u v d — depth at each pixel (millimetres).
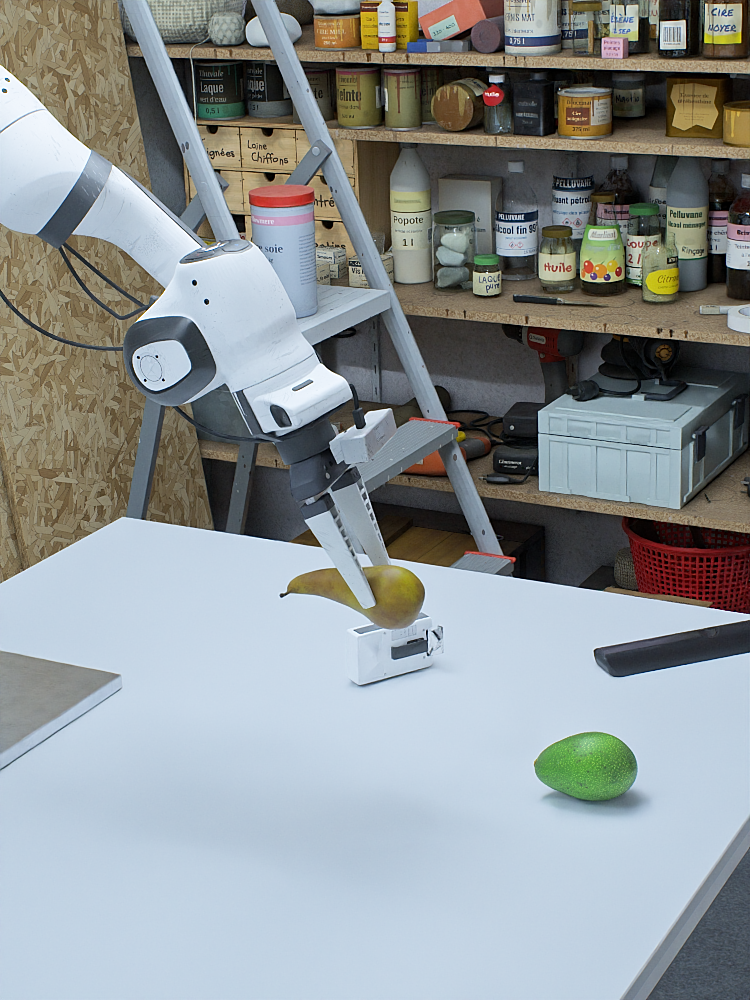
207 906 1782
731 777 1983
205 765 2050
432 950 1700
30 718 2132
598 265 3706
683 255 3719
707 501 3646
